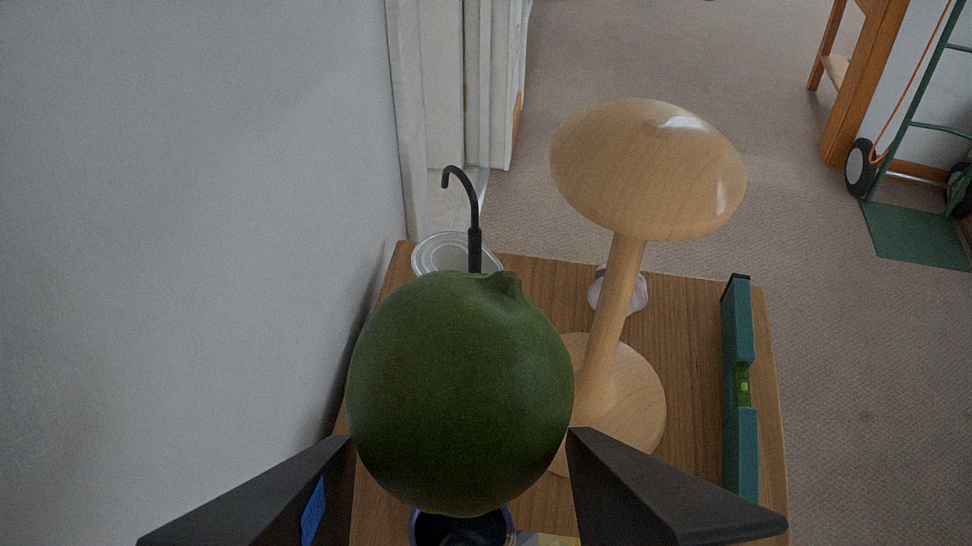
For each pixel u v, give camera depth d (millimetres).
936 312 1569
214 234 310
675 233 287
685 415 509
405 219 736
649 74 2342
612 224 293
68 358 204
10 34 153
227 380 342
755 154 2024
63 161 190
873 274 1666
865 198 1864
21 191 171
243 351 360
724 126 2126
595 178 294
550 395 152
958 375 1420
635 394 500
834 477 1251
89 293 215
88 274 213
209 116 287
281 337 416
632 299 551
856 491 1223
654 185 285
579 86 2263
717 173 293
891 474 1244
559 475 474
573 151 307
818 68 2259
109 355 231
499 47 1614
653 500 102
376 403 148
